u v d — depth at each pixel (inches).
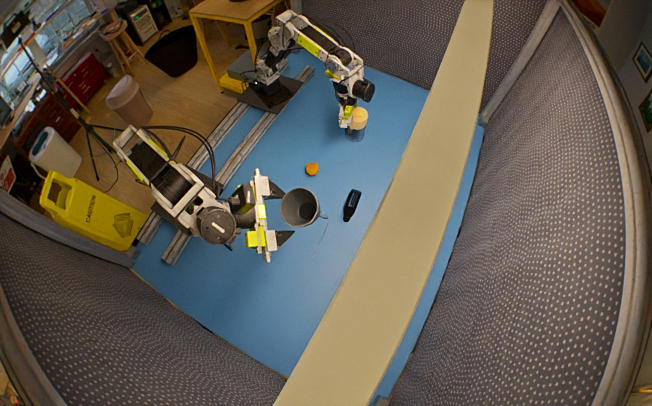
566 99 18.05
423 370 25.07
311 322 32.70
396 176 5.34
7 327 4.78
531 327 13.24
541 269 15.06
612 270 8.29
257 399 19.76
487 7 8.81
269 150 42.45
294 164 41.41
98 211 49.12
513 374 12.41
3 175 50.55
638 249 5.91
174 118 87.79
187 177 17.69
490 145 38.27
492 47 33.40
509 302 17.27
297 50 51.37
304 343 31.66
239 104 44.45
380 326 4.27
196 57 97.66
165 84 95.62
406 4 34.86
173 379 15.20
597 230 10.57
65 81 76.57
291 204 24.98
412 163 5.46
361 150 42.37
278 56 34.77
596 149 12.37
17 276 9.83
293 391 3.85
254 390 21.31
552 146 19.14
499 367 14.18
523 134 26.71
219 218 16.46
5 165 53.32
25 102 55.95
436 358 24.23
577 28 13.53
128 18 91.72
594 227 10.96
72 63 84.95
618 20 28.56
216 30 110.01
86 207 45.72
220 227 16.57
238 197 18.77
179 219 16.64
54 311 11.09
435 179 5.32
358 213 38.31
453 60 6.89
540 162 20.81
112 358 12.25
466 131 5.83
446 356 22.49
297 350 31.32
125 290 25.22
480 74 6.70
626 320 5.06
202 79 95.41
